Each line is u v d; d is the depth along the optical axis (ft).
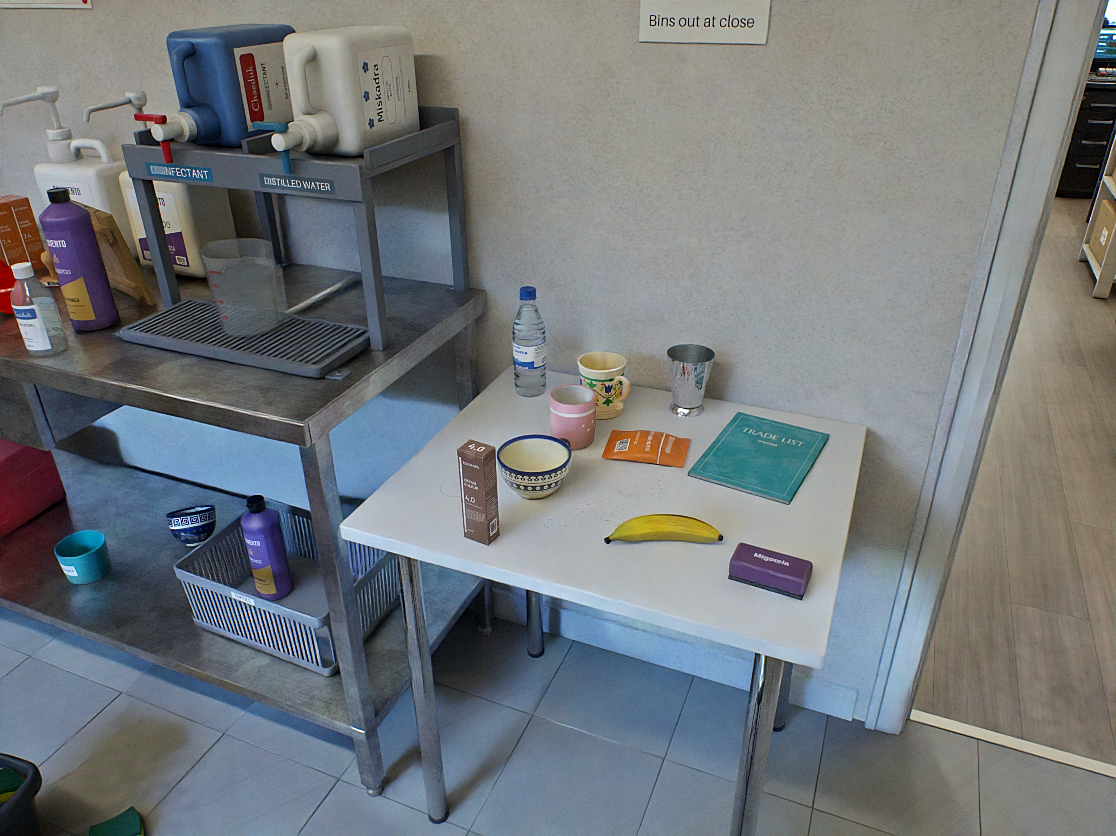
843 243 4.607
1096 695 6.238
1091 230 14.620
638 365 5.465
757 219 4.733
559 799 5.533
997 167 4.151
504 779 5.674
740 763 4.087
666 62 4.545
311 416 4.087
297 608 6.222
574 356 5.629
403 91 4.819
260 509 5.986
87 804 5.551
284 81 5.065
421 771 5.741
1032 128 3.981
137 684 6.471
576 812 5.447
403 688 5.614
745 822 4.220
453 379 6.132
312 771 5.752
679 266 5.044
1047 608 7.068
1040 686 6.321
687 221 4.899
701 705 6.210
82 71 6.202
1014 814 5.389
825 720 6.071
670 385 5.438
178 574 5.813
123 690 6.419
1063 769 5.679
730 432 4.876
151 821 5.434
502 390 5.450
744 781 4.092
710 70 4.475
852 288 4.698
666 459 4.595
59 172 5.902
